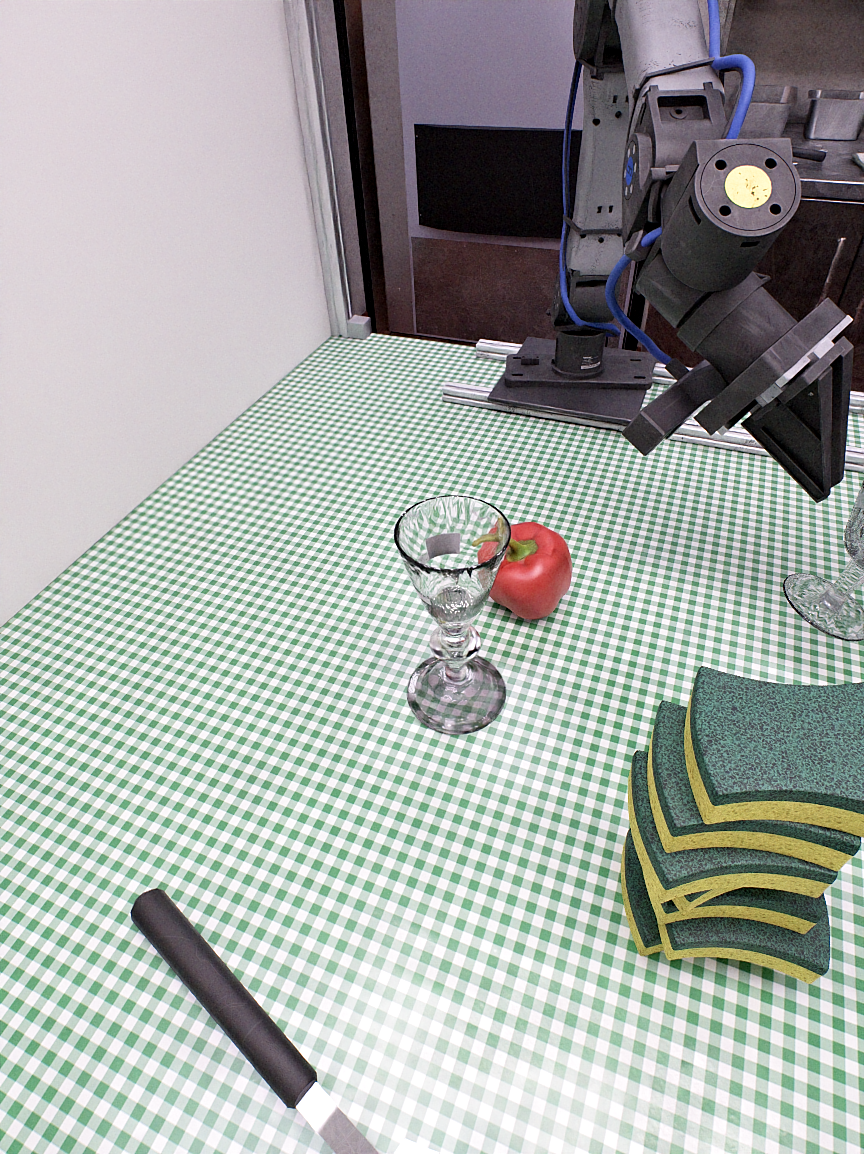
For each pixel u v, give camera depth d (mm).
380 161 2645
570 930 414
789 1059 360
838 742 290
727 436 776
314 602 631
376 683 560
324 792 489
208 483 780
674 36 473
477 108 2394
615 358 889
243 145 774
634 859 418
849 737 291
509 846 454
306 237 935
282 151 842
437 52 2325
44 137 551
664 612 604
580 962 401
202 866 453
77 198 593
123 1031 383
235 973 404
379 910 427
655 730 334
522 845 455
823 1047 364
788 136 1898
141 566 679
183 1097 359
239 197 789
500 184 2486
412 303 3002
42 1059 374
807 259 1676
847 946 400
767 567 641
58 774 508
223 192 762
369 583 647
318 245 967
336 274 986
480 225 2610
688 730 316
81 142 583
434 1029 379
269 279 880
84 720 544
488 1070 363
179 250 721
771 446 481
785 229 1652
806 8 1869
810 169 1626
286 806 482
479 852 452
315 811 479
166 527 723
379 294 3053
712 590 622
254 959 409
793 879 313
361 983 397
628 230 479
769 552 656
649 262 457
